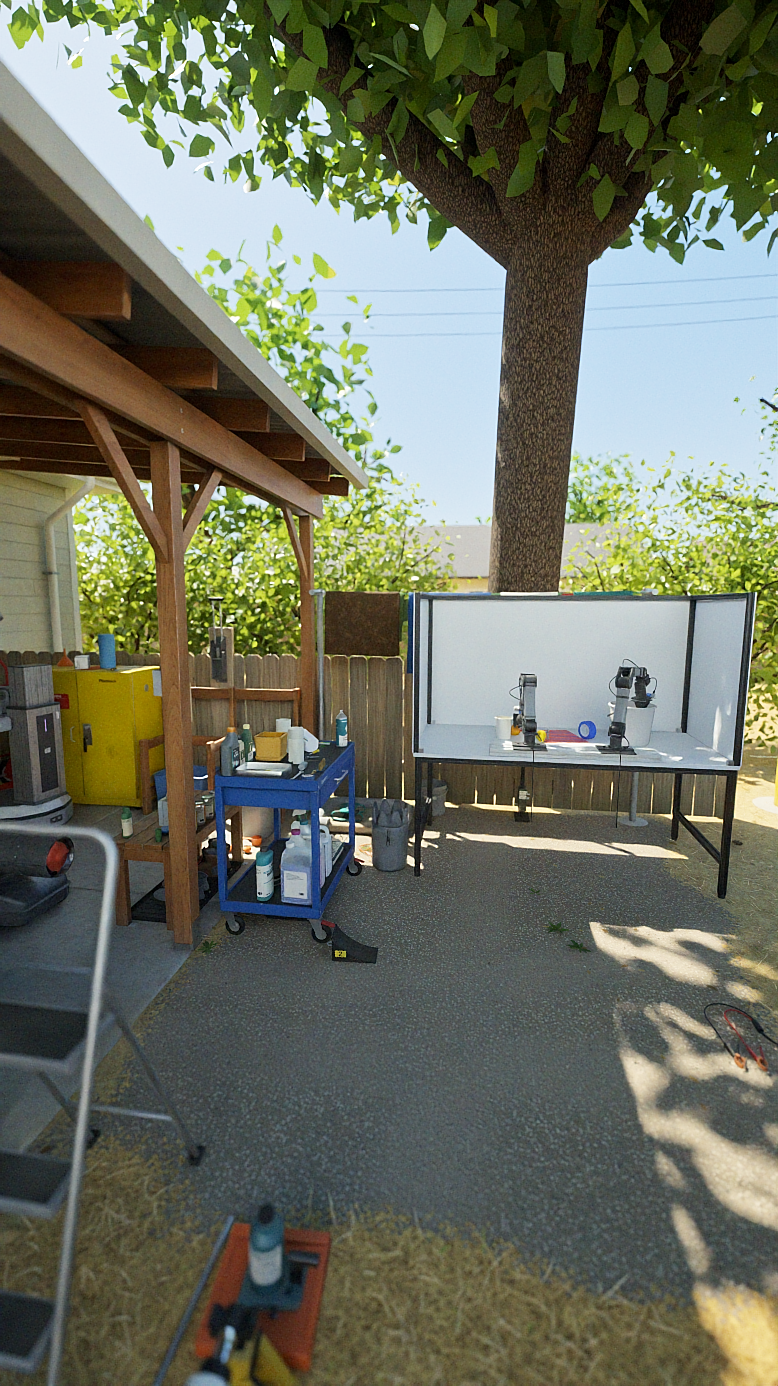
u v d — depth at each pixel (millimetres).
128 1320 1335
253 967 2645
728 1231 1530
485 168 3607
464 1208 1588
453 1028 2263
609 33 3492
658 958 2718
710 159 4099
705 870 3628
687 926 2988
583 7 2906
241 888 2992
